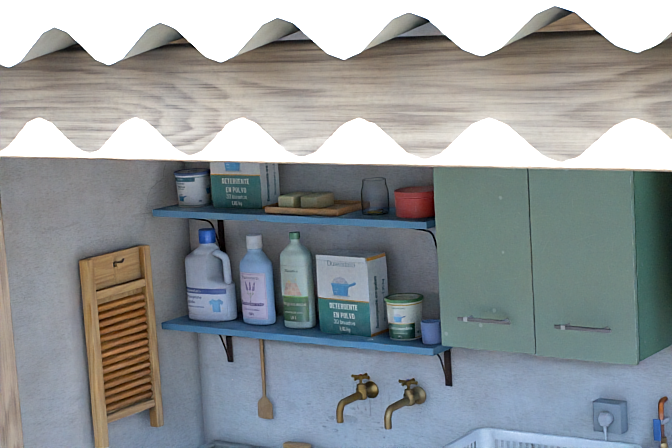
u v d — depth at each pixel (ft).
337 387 16.605
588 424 15.016
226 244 17.138
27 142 7.456
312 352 16.716
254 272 16.351
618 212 13.479
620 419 14.668
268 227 16.782
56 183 15.769
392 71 6.268
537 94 5.929
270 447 17.241
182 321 16.849
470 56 6.062
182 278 17.340
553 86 5.887
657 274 13.857
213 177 16.467
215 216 16.215
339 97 6.429
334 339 15.618
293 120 6.575
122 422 16.665
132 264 16.533
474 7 5.943
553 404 15.193
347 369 16.496
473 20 5.865
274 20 6.263
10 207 15.293
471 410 15.723
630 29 5.472
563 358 15.054
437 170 14.416
